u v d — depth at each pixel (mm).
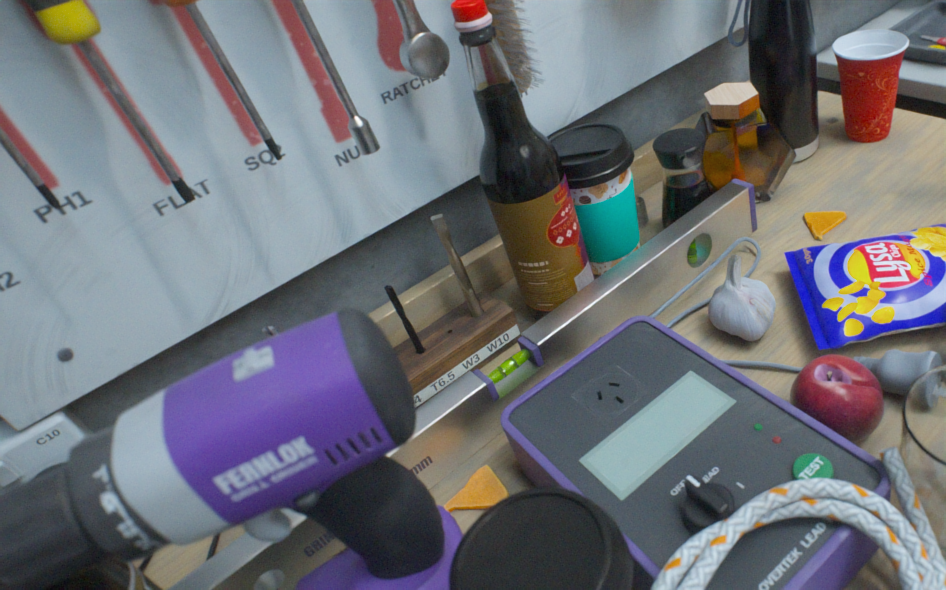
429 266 693
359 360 299
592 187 639
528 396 518
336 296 638
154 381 559
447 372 614
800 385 498
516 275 637
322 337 309
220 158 501
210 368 306
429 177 618
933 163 768
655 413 486
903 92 905
